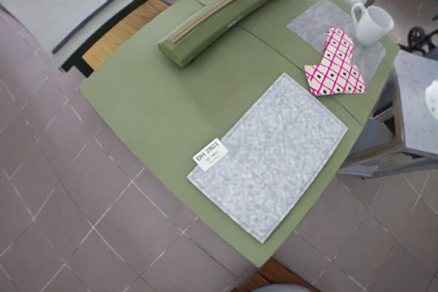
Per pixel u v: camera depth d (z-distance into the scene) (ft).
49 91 4.597
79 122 4.407
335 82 1.513
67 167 4.183
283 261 3.841
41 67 4.778
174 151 1.422
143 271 3.765
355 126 1.471
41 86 4.639
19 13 2.136
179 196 1.362
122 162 4.230
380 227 3.936
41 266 3.653
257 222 1.319
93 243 3.849
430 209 3.991
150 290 3.672
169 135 1.444
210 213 1.342
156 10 4.137
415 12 5.420
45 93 4.588
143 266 3.790
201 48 1.505
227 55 1.576
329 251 3.862
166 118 1.469
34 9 2.151
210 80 1.530
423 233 3.866
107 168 4.199
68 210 3.978
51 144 4.291
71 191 4.073
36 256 3.698
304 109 1.477
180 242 3.918
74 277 3.638
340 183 4.167
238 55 1.577
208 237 3.947
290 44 1.610
